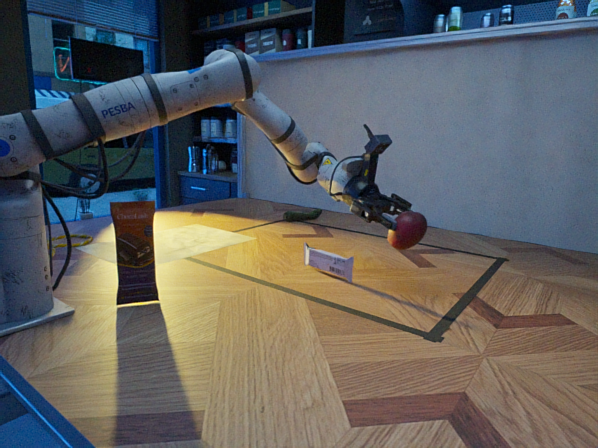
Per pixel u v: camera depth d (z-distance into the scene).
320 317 0.736
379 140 0.830
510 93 1.284
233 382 0.536
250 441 0.434
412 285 0.909
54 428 0.523
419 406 0.499
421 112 1.472
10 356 0.576
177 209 1.698
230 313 0.741
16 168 0.616
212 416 0.470
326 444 0.433
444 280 0.946
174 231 1.325
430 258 1.116
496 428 0.463
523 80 1.260
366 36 2.439
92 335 0.645
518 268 1.051
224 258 1.061
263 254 1.107
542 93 1.238
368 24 2.401
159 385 0.524
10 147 0.600
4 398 1.806
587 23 1.112
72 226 1.352
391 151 1.558
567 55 1.181
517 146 1.298
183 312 0.738
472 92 1.356
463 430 0.459
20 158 0.612
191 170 3.094
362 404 0.500
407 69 1.471
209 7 3.127
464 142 1.394
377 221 0.826
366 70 1.579
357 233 1.377
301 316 0.738
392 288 0.887
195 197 3.067
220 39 2.990
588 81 1.158
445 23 1.837
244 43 2.922
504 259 1.126
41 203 0.678
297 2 2.699
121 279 0.742
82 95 0.655
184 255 1.074
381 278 0.948
